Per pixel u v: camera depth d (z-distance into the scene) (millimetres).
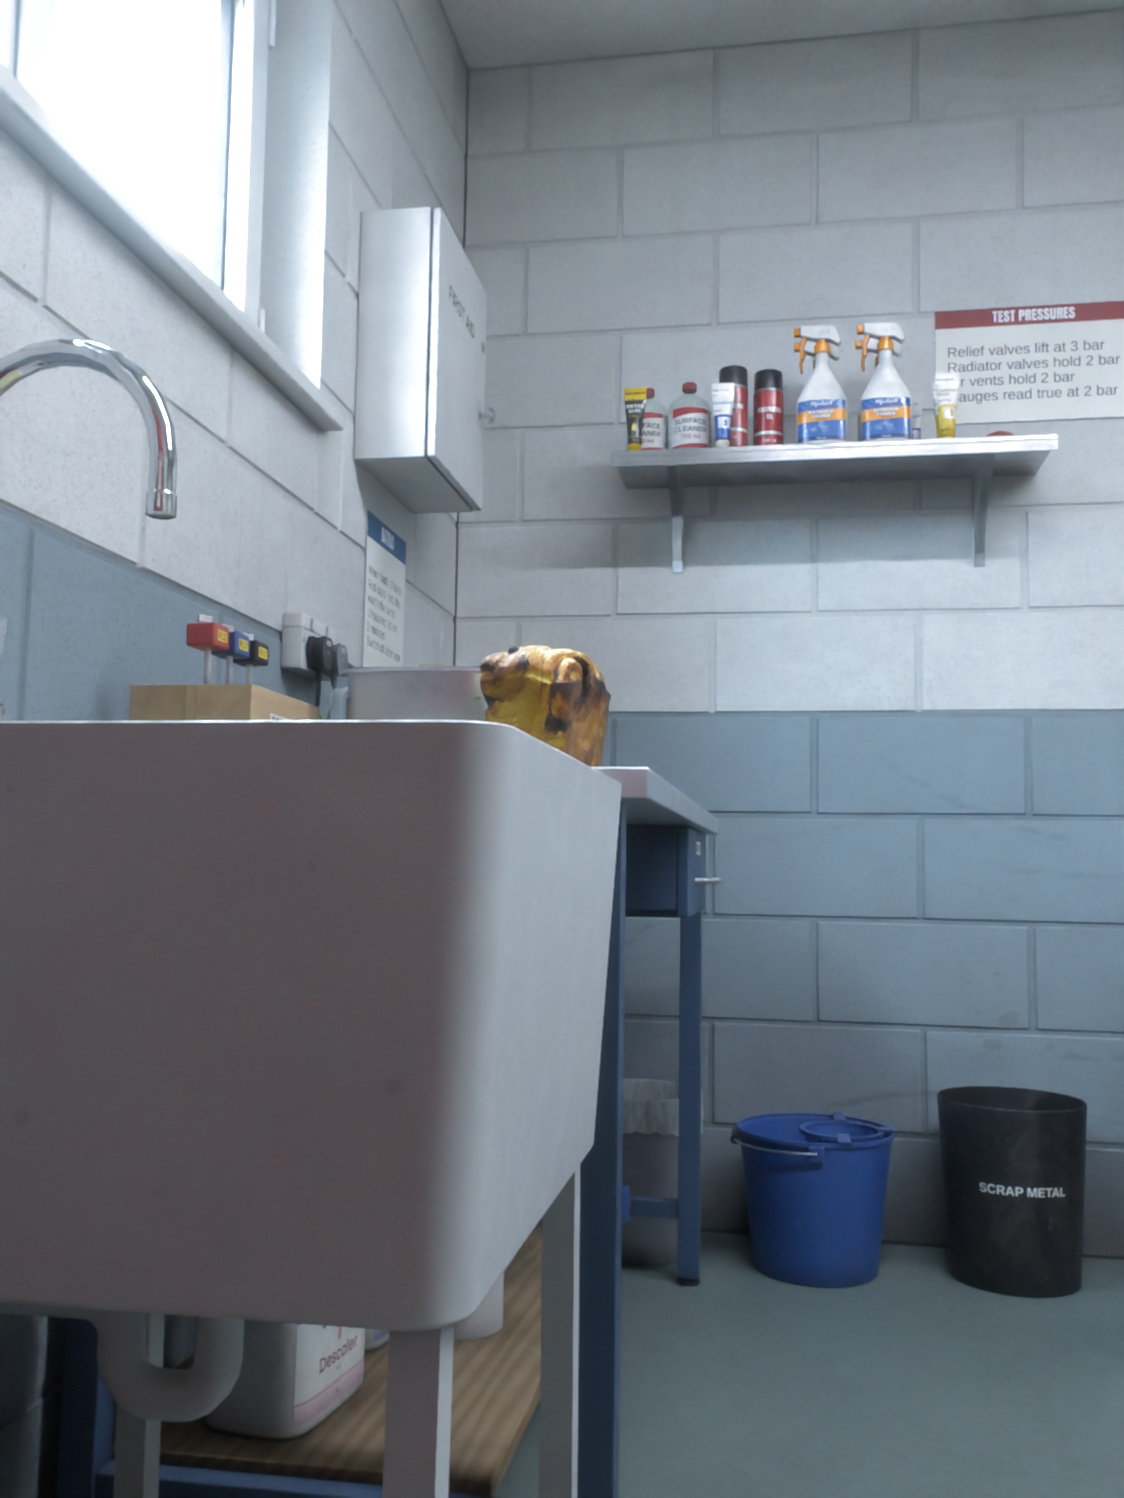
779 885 2824
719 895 2843
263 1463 1348
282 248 2175
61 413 1384
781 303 2948
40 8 1514
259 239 2129
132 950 748
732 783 2862
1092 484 2796
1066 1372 2043
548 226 3059
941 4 2877
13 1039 758
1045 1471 1706
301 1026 729
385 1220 717
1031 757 2764
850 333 2915
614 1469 1255
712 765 2873
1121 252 2833
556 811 900
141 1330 1004
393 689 1525
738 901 2835
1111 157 2857
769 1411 1873
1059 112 2889
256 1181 730
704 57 3035
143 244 1518
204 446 1720
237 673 1822
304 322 2156
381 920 724
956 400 2651
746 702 2874
